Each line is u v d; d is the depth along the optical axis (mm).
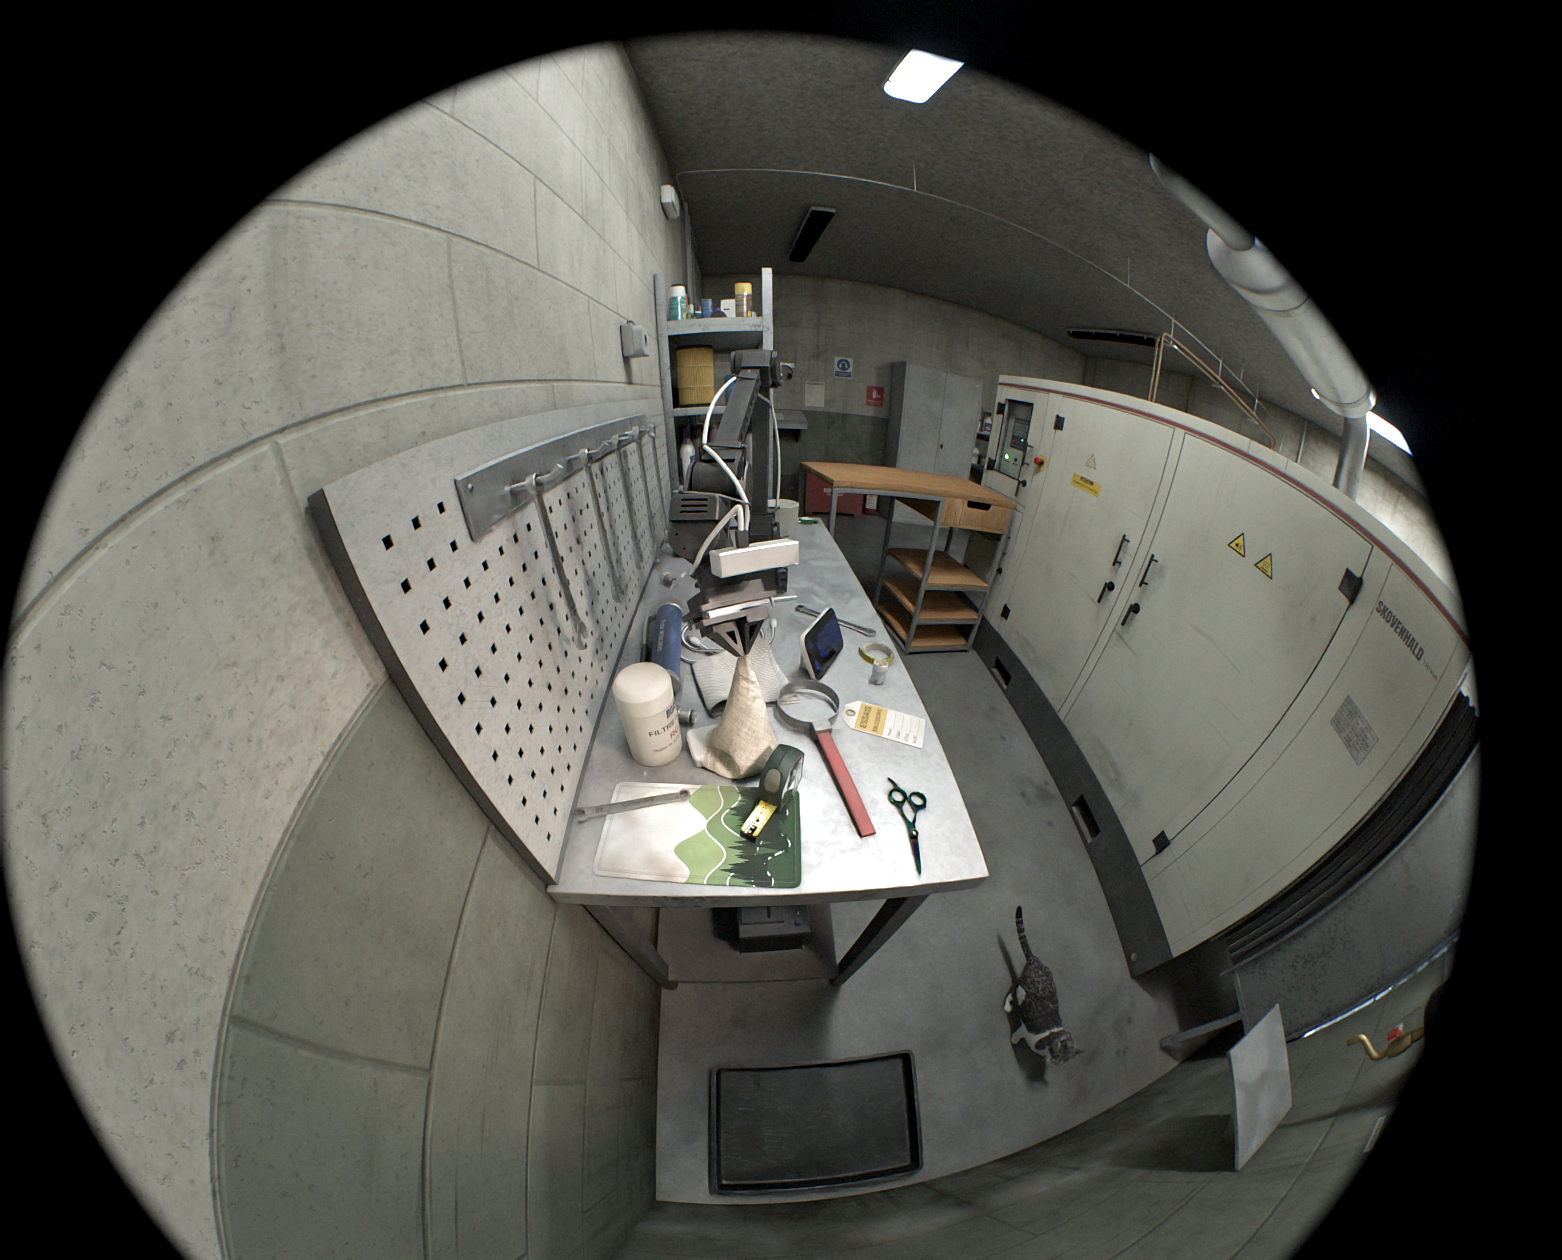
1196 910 764
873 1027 1069
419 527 242
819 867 522
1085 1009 982
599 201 262
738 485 416
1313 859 333
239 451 63
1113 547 1057
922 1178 732
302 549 138
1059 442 1141
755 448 711
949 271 1434
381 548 193
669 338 1132
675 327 942
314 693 170
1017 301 1552
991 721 1906
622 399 734
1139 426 685
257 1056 82
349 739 204
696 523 402
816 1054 1029
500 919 390
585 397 531
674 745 626
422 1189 151
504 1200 236
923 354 2734
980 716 1929
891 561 3218
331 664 183
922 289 2004
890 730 676
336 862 186
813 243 1324
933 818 562
